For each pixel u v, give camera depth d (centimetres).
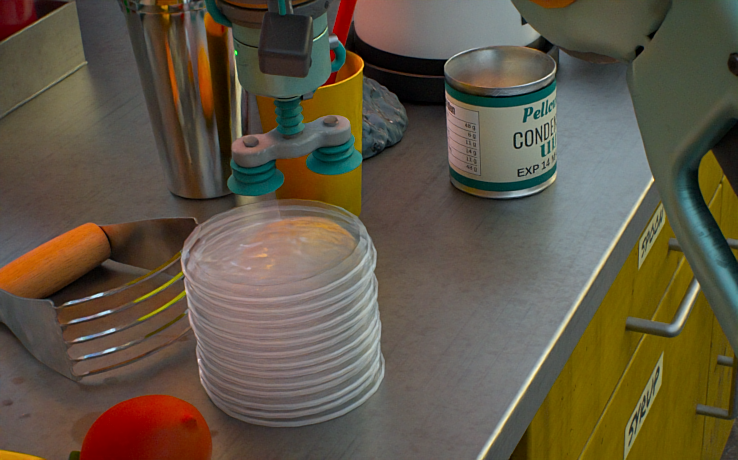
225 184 91.9
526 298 78.3
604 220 85.8
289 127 75.0
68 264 81.5
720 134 33.7
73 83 113.1
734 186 35.0
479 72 92.1
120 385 73.3
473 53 91.3
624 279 90.9
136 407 60.0
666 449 117.2
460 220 87.1
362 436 67.9
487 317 76.8
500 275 80.8
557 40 37.8
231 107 89.3
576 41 36.8
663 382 110.3
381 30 103.8
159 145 91.3
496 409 69.1
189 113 88.3
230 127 90.0
